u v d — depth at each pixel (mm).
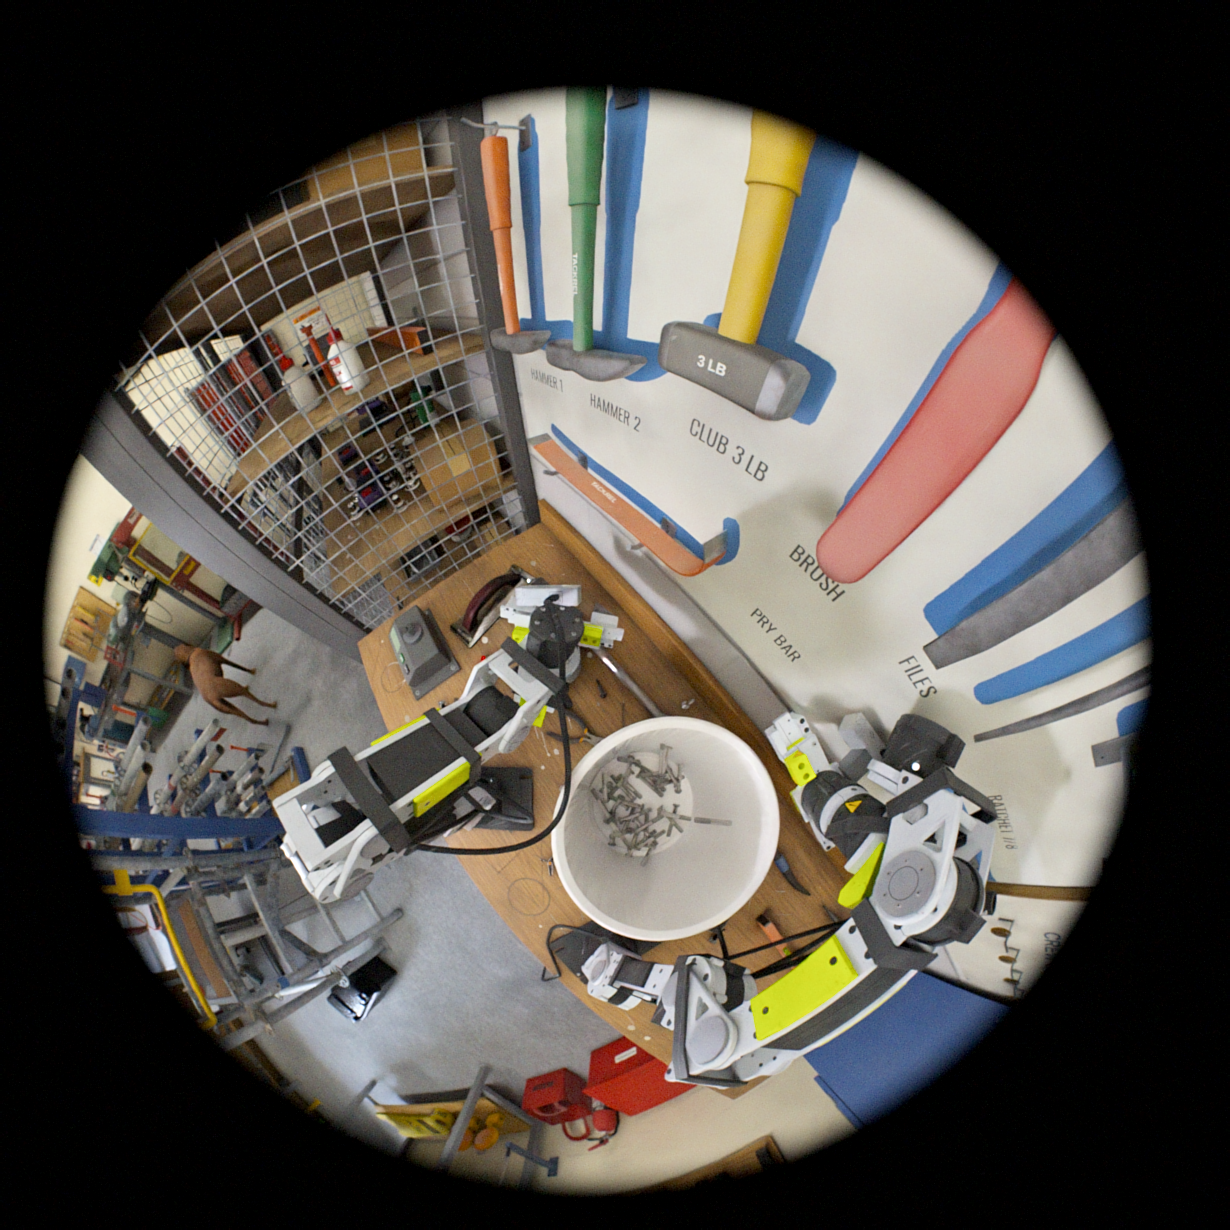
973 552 99
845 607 224
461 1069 554
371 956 788
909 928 63
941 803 93
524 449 620
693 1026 114
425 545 1181
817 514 201
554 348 237
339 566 636
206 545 241
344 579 618
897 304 51
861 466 145
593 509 567
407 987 816
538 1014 830
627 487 403
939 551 123
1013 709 94
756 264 72
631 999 247
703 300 140
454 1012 782
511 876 471
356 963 680
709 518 314
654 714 585
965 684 135
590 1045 734
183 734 1200
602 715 604
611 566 649
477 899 1112
